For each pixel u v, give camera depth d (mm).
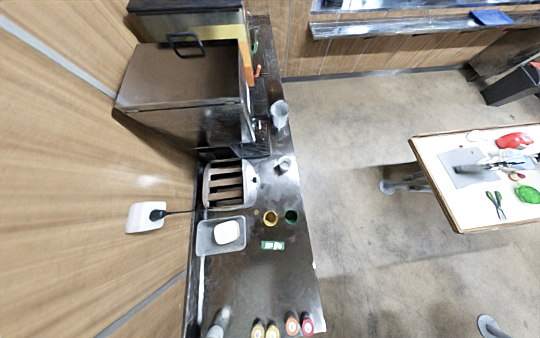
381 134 1984
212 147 624
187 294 552
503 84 2060
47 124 255
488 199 953
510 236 1551
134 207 383
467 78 2416
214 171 637
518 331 1274
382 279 1391
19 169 221
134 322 362
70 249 265
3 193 206
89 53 330
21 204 219
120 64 400
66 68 287
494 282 1400
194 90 365
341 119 2061
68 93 286
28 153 231
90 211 300
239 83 377
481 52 2190
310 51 1862
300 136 1946
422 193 1700
